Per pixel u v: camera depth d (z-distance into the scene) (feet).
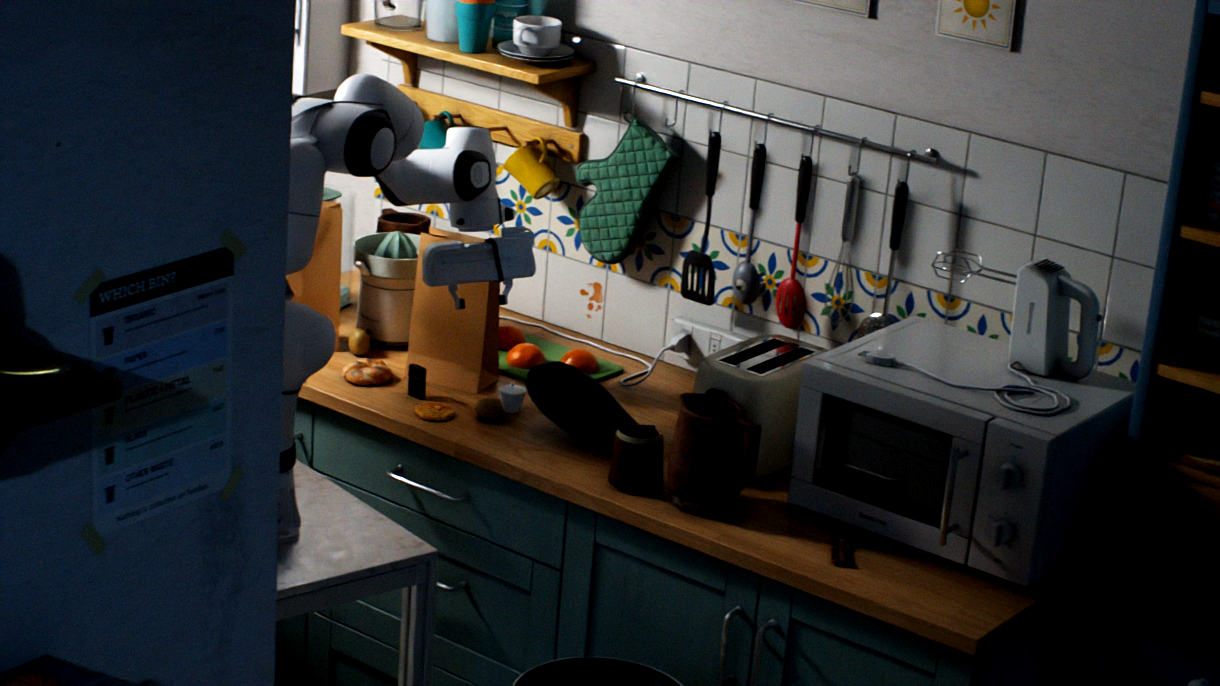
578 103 15.074
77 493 8.342
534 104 15.301
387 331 14.905
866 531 12.873
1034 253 13.311
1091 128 12.945
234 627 9.223
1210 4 11.432
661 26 14.580
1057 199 13.141
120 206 8.137
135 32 7.969
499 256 13.805
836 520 12.983
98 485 8.410
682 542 12.747
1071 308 13.245
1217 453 12.234
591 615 13.393
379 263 14.718
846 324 14.204
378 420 13.960
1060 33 12.926
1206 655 11.910
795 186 14.206
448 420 13.918
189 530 8.867
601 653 13.414
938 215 13.642
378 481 14.175
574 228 15.328
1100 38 12.783
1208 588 12.126
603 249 14.929
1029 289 12.718
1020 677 12.384
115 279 8.207
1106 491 12.736
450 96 15.713
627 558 13.129
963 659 11.878
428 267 13.683
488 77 15.487
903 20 13.520
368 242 15.130
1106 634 12.240
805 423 12.853
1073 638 12.840
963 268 13.222
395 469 13.989
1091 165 12.962
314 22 15.881
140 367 8.420
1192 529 12.108
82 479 8.344
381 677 14.596
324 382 14.335
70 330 8.106
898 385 12.550
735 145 14.406
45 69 7.694
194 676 9.109
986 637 11.790
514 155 15.074
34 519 8.205
